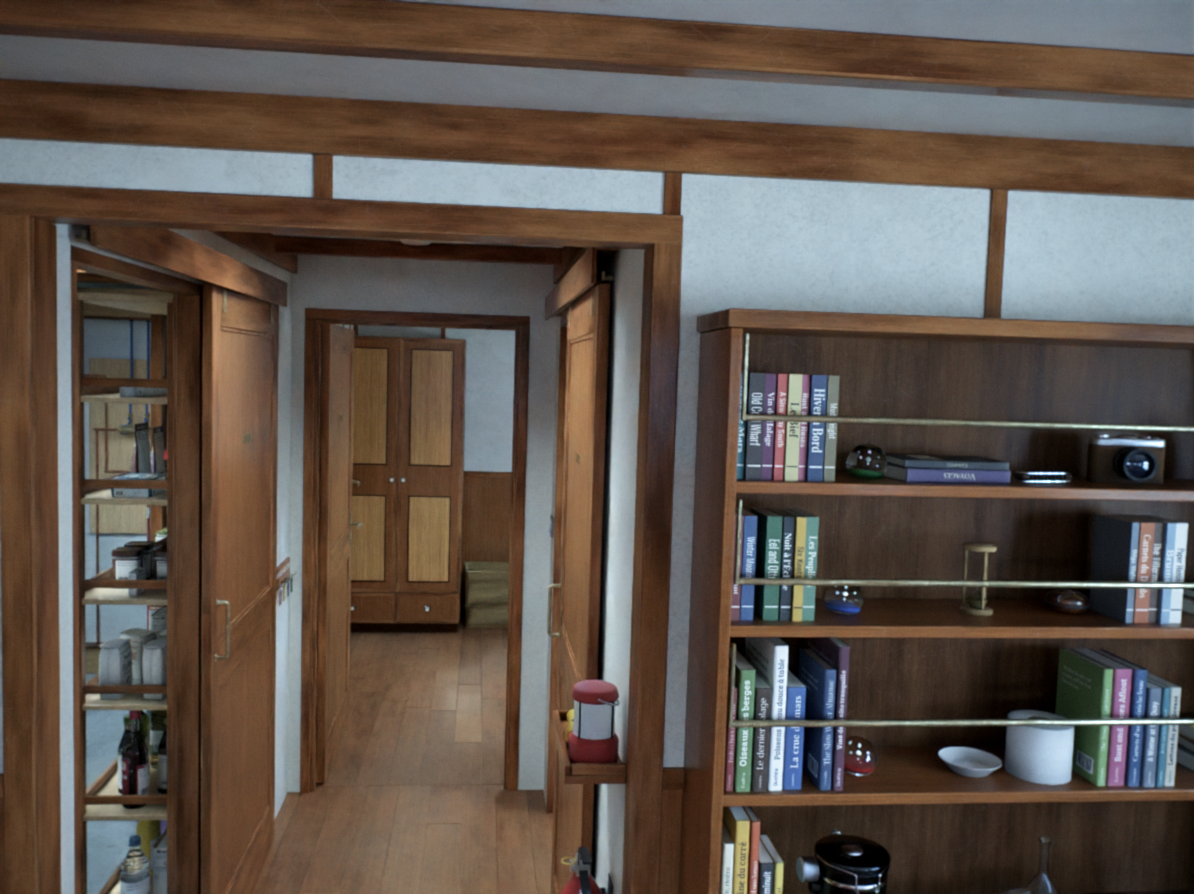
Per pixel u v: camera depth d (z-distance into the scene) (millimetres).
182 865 2899
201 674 2896
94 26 1246
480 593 7103
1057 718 1855
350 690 5663
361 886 3532
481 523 7476
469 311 4213
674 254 1842
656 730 1907
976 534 1944
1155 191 1918
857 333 1716
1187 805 2033
